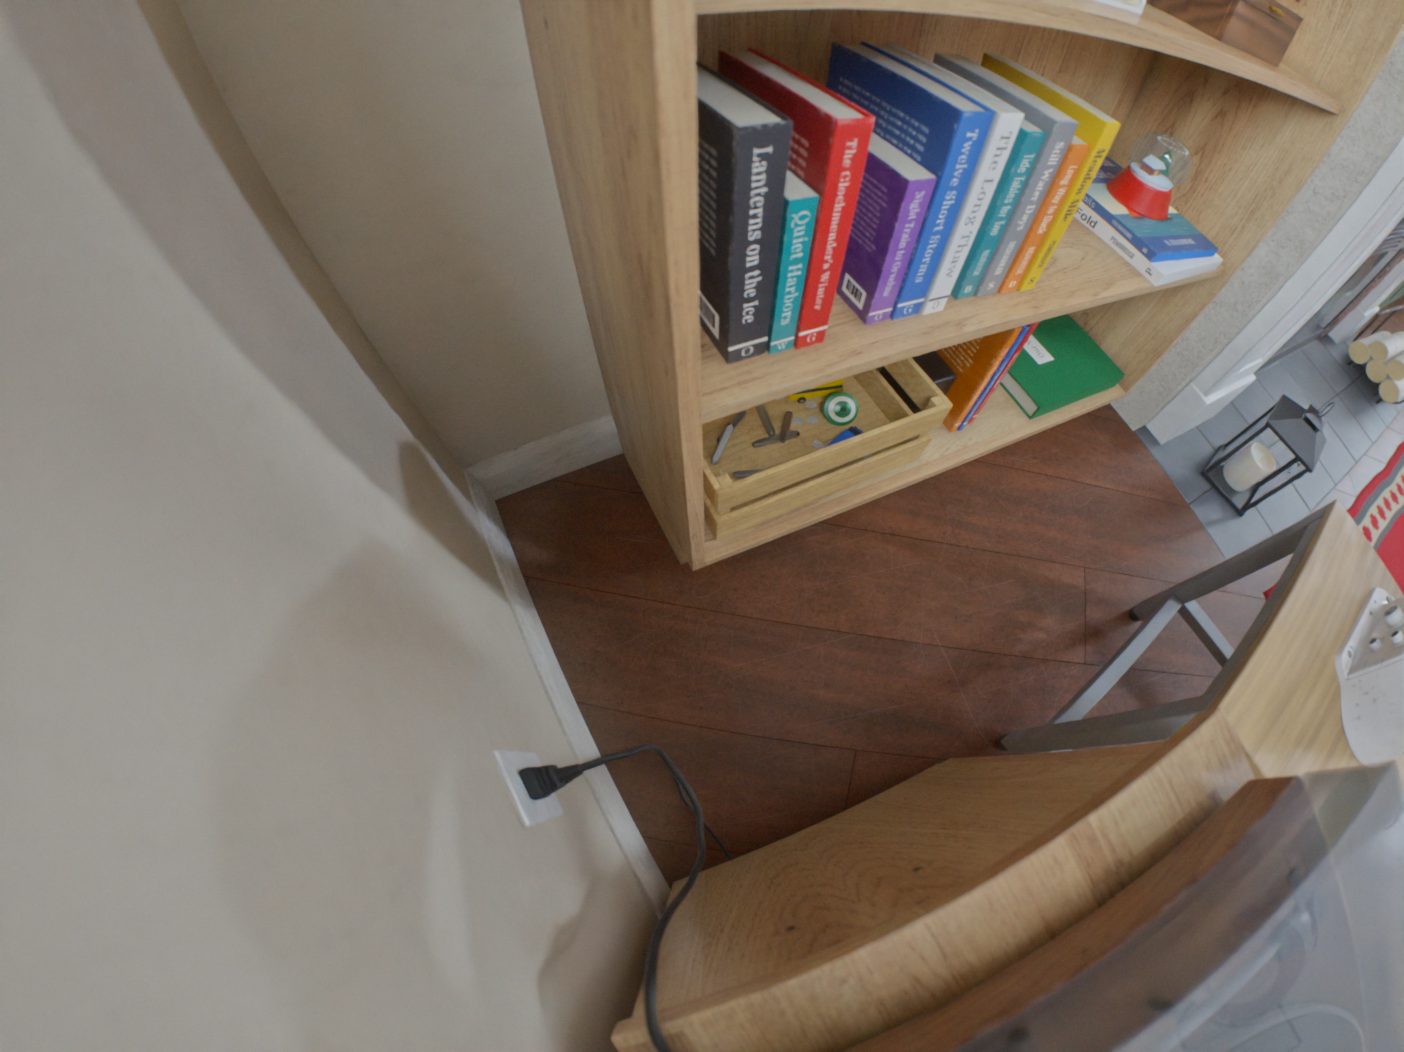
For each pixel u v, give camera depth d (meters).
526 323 0.667
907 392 0.804
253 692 0.182
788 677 0.844
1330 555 0.435
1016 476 0.996
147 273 0.177
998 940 0.242
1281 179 0.466
